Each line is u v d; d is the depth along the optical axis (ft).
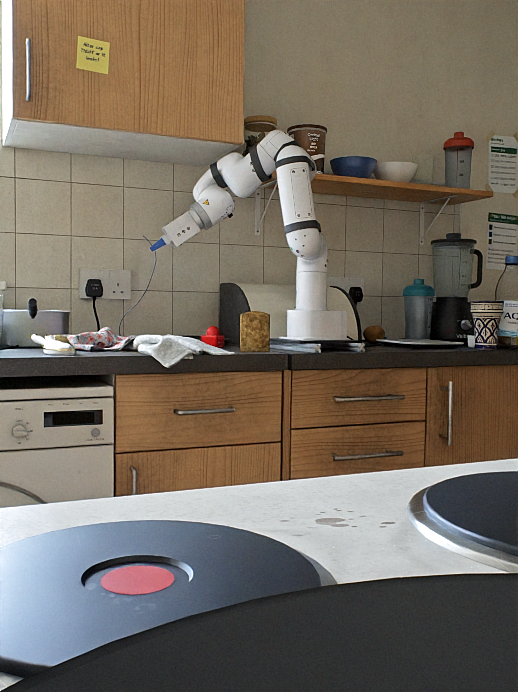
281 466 5.454
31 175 6.316
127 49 5.556
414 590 0.471
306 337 5.690
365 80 7.657
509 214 8.577
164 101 5.699
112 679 0.368
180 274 6.930
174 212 6.871
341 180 6.802
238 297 6.432
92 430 4.717
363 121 7.675
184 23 5.731
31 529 1.154
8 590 0.833
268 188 7.233
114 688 0.368
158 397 4.947
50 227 6.407
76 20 5.388
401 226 7.951
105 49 5.486
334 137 7.541
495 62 8.362
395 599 0.467
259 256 7.263
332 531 1.165
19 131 5.661
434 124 8.056
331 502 1.341
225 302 6.727
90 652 0.367
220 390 5.134
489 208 8.447
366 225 7.763
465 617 0.472
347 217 7.660
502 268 8.576
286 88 7.282
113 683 0.368
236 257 7.160
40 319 5.488
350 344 5.686
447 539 1.092
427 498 1.270
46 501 4.646
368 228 7.776
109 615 0.770
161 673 0.387
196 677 0.399
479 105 8.301
